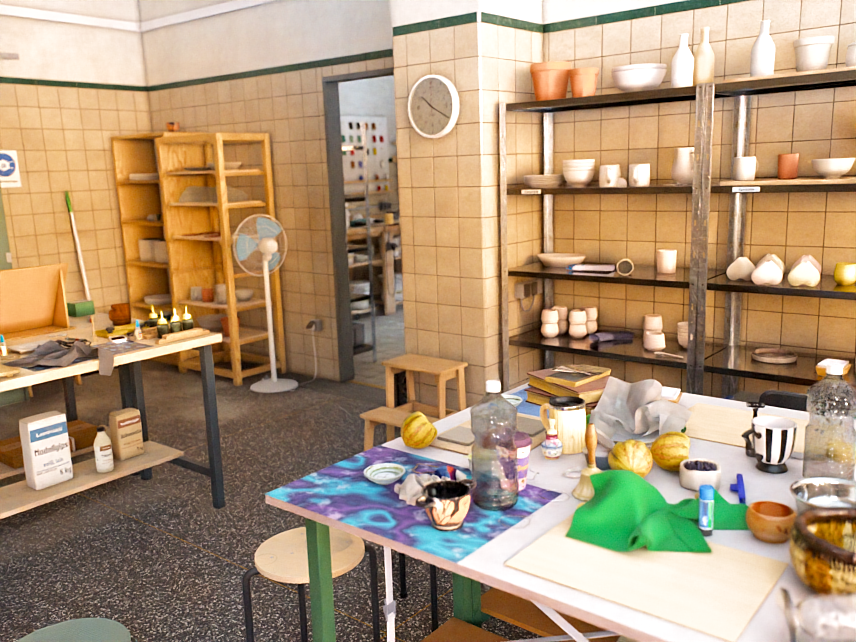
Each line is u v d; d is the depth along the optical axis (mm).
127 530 3439
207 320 5925
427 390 4380
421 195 4169
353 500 1740
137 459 3710
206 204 5550
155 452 3793
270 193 5712
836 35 3355
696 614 1264
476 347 4112
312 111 5371
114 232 6419
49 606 2865
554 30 4147
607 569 1407
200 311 6225
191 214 6079
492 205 3997
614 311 4207
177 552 3222
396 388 4858
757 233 3684
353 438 4482
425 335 4320
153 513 3599
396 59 4119
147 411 5140
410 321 4372
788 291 3207
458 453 1999
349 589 2889
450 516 1554
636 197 4022
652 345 3755
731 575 1376
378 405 5082
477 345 4106
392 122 8790
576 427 1954
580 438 1964
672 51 3787
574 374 2328
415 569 3013
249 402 5253
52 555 3245
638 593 1328
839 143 3414
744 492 1686
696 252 3410
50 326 3748
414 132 4127
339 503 1727
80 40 6071
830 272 3520
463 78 3878
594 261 4230
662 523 1539
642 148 3960
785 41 3478
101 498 3790
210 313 6298
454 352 4212
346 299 5590
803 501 1524
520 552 1477
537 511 1655
